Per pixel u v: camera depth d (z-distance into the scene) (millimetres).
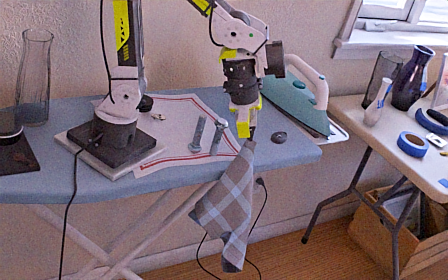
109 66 1478
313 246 2482
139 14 1046
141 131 1218
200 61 1649
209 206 1234
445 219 2644
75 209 1712
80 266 1880
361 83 2177
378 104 1904
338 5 1839
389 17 2222
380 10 2163
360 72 2130
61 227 1282
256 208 2273
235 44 1007
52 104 1266
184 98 1454
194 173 1186
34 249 1710
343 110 1996
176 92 1473
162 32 1511
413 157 1833
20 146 1096
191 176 1178
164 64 1580
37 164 1063
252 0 1621
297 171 2283
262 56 1014
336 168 2445
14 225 1607
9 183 1000
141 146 1169
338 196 2268
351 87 2154
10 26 1249
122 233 1489
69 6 1308
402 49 2179
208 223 1245
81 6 1327
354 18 1911
